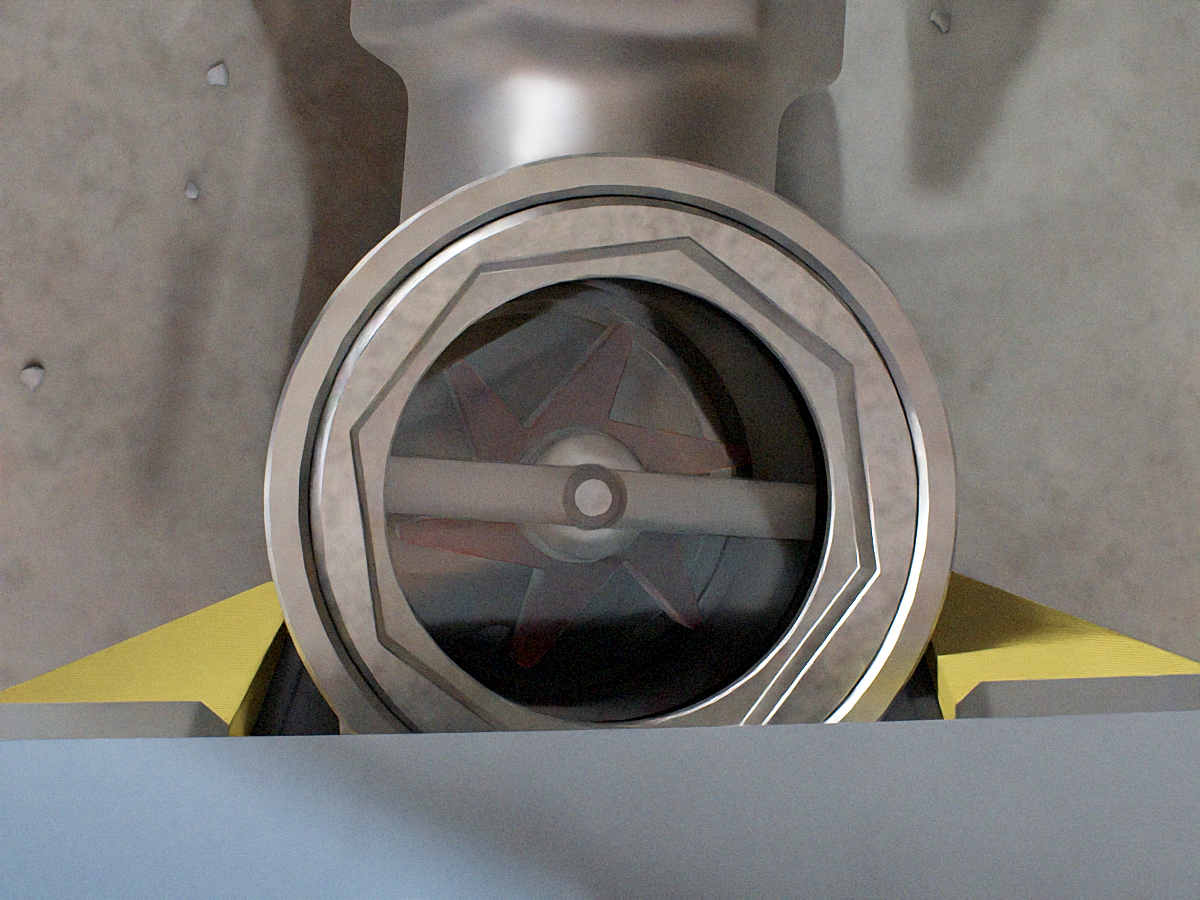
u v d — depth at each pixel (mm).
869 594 165
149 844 118
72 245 215
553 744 129
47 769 127
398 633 164
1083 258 227
